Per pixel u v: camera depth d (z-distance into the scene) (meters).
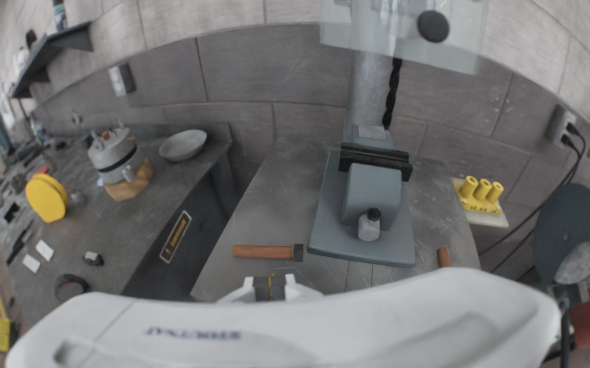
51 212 0.390
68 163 0.663
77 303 0.057
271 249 0.195
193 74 0.520
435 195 0.253
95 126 0.799
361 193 0.192
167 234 0.503
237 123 0.603
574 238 0.148
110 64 0.540
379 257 0.184
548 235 0.232
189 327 0.060
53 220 0.407
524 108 0.297
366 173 0.196
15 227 0.377
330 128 0.539
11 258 0.272
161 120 0.668
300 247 0.192
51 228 0.387
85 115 0.764
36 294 0.235
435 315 0.054
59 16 0.288
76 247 0.349
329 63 0.425
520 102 0.295
